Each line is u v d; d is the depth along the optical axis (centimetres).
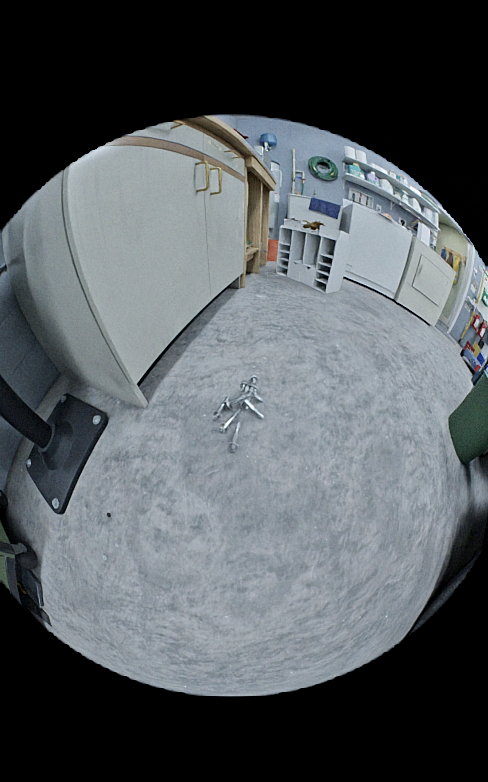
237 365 55.1
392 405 46.4
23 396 38.6
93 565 22.0
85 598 14.5
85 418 42.2
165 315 39.9
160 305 36.6
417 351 68.6
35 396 45.2
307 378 52.2
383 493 31.6
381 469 35.2
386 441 39.5
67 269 14.4
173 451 40.1
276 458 39.0
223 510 32.9
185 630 15.5
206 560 26.8
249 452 40.0
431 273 61.1
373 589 16.9
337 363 56.6
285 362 56.0
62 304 21.3
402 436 39.8
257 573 25.1
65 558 20.4
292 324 69.6
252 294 87.3
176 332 47.2
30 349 37.5
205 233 38.7
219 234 45.7
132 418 44.9
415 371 57.5
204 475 37.1
